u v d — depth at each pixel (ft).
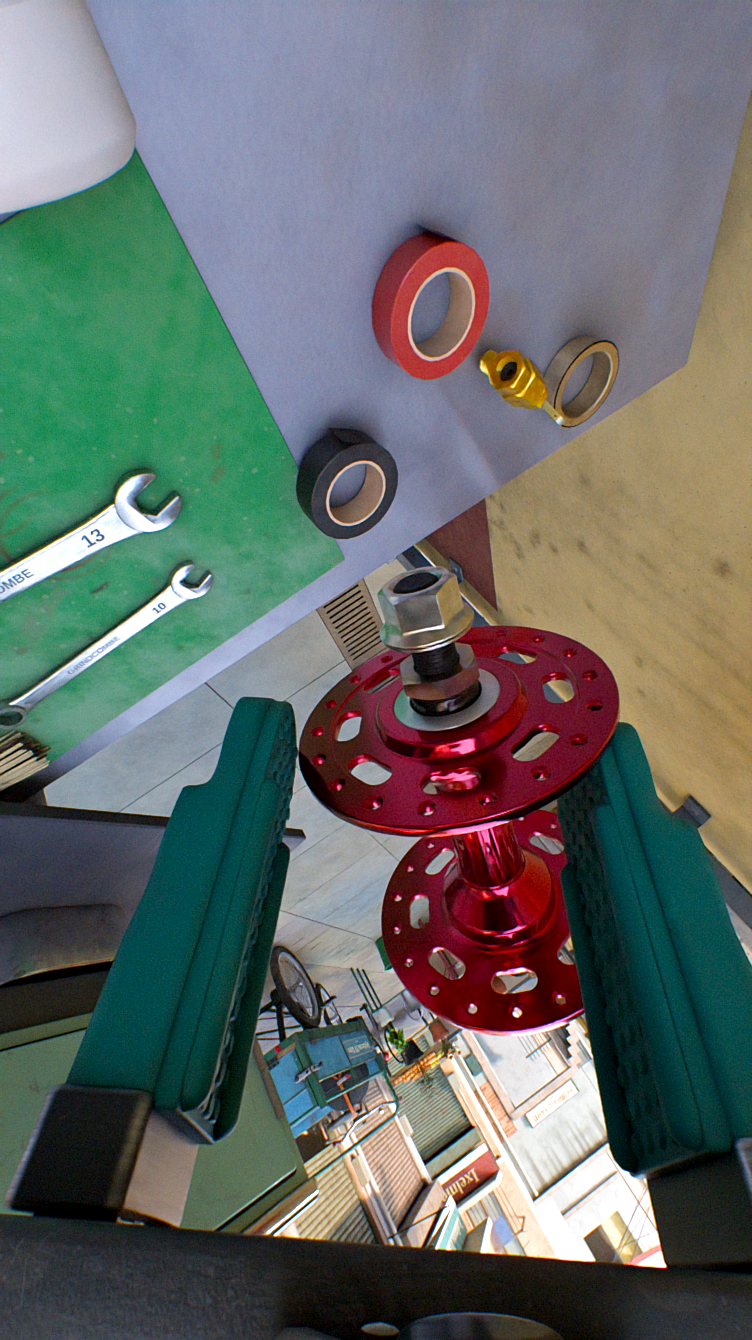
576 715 0.378
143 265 0.661
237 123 0.623
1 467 0.728
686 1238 0.238
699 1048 0.237
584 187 0.888
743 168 1.052
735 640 1.844
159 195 0.626
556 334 1.061
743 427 1.366
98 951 1.301
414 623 0.369
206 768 5.837
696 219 1.047
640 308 1.127
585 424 1.285
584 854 0.364
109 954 1.317
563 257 0.955
